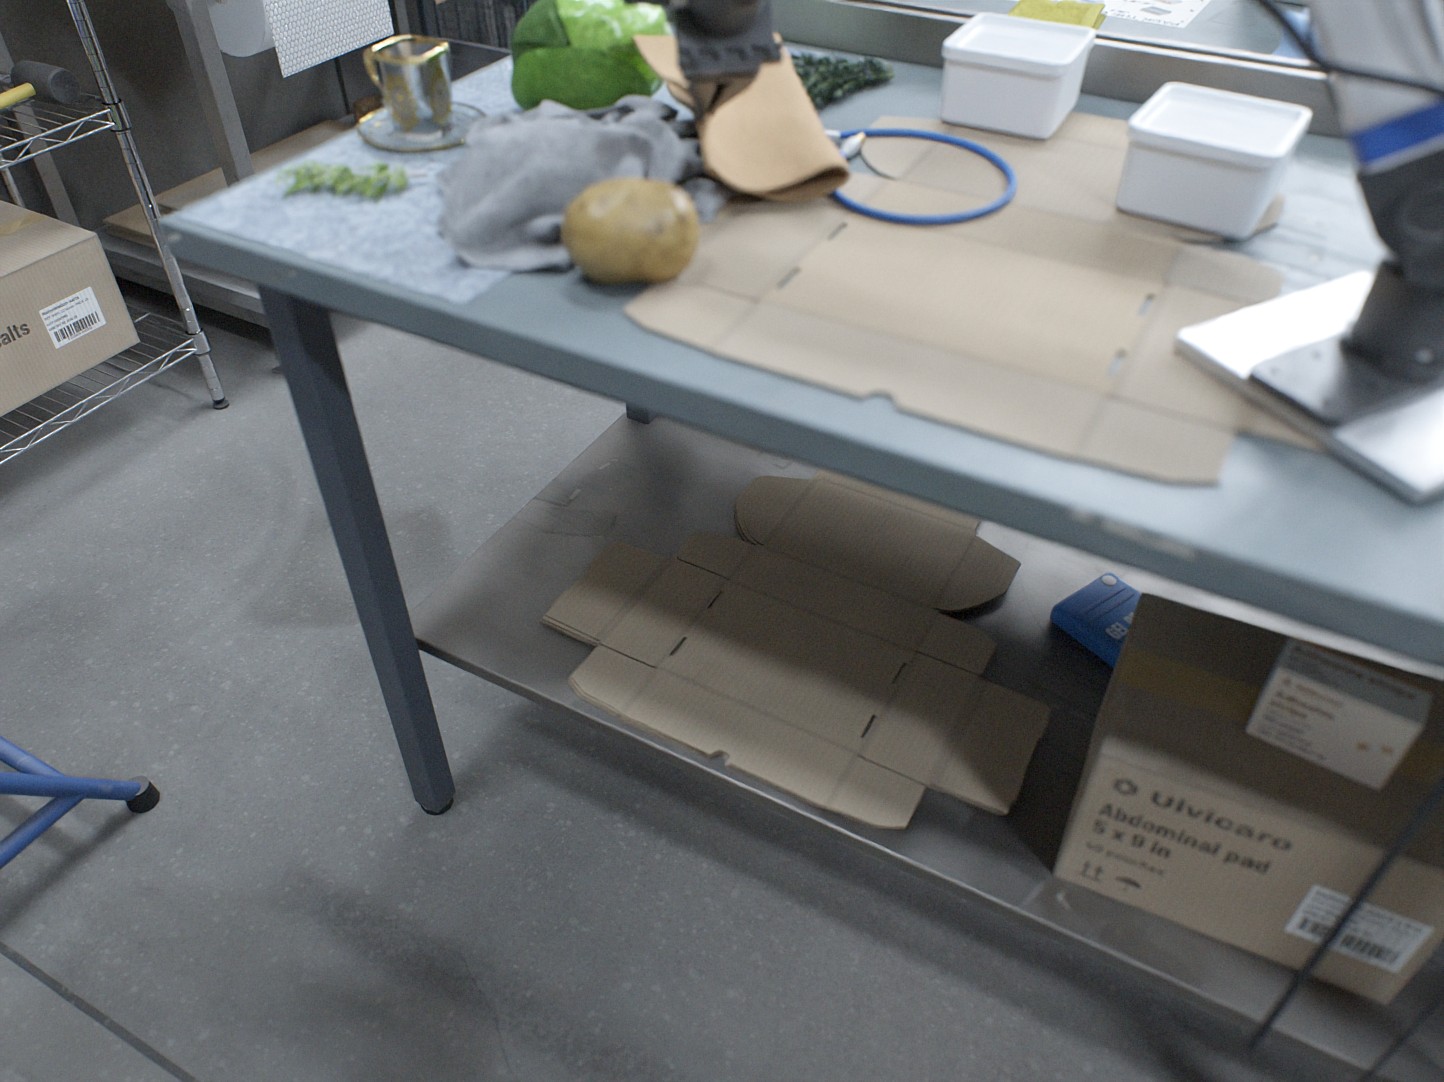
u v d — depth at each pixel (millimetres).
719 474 1546
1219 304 787
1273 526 606
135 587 1797
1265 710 926
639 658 1265
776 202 913
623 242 763
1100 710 1166
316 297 845
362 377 2273
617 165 863
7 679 1645
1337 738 900
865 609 1328
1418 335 656
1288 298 767
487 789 1500
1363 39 586
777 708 1210
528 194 825
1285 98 1036
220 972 1301
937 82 1143
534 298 794
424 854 1423
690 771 1179
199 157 2677
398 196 922
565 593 1346
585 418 2166
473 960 1314
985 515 654
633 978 1298
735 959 1317
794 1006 1274
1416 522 610
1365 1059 937
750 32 801
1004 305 784
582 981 1295
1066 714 1221
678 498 1506
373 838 1441
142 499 1968
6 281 1795
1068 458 650
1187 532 602
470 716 1596
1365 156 610
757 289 800
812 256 840
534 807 1478
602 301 792
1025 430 669
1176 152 846
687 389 712
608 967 1308
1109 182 947
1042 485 633
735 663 1260
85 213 2467
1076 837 1018
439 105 986
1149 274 821
